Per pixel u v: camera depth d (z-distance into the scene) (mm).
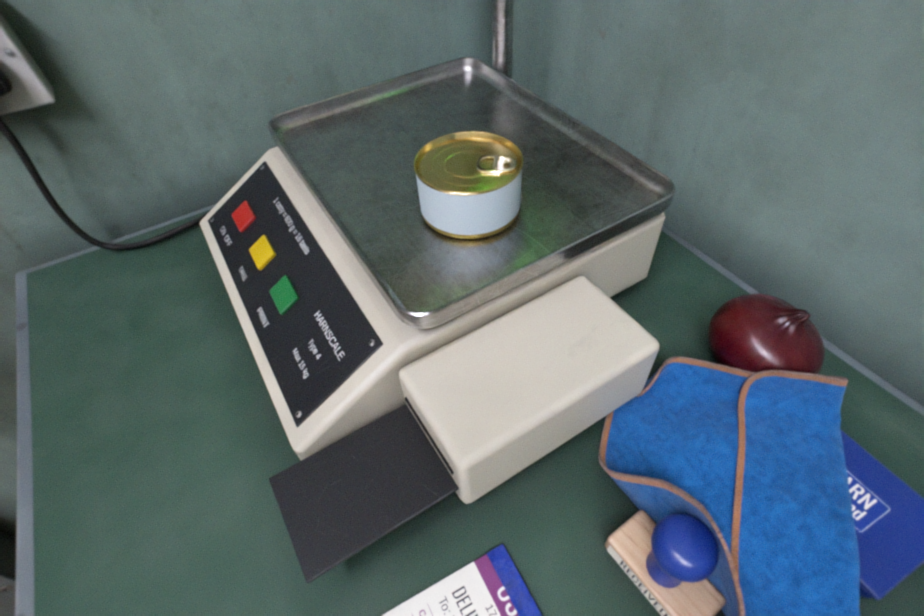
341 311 365
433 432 305
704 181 483
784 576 300
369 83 621
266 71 549
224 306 476
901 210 352
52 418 402
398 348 331
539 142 461
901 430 366
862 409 378
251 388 413
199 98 531
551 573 313
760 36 383
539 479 353
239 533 337
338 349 352
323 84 591
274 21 524
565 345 336
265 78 553
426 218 382
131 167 537
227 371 426
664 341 427
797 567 299
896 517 311
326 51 570
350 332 353
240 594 312
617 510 336
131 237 550
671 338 429
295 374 362
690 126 470
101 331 461
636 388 363
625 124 539
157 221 587
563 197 405
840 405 348
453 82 549
